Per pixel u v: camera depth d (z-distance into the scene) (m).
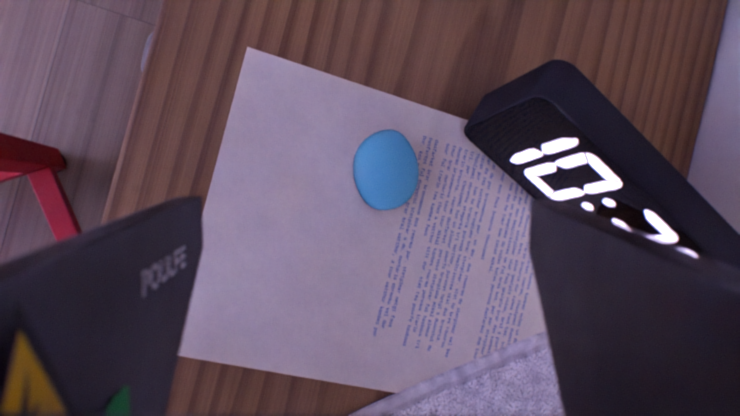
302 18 0.306
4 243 0.990
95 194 1.029
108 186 1.035
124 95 1.036
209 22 0.293
